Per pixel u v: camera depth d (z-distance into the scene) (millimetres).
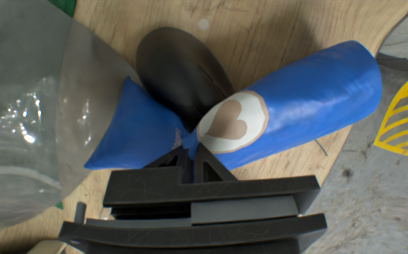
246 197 83
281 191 83
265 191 83
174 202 83
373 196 1408
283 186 84
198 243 70
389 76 1080
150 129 150
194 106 148
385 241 1576
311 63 145
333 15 195
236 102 140
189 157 129
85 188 265
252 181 86
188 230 74
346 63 140
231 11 197
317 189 82
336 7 191
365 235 1563
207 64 183
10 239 300
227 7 195
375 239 1575
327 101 141
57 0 182
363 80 138
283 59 213
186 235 72
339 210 1427
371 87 140
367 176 1332
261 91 141
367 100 146
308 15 197
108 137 164
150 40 181
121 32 202
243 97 140
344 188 1353
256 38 206
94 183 262
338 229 1512
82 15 192
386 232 1542
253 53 210
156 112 156
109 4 191
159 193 84
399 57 856
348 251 1635
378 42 203
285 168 257
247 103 139
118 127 161
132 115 157
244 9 196
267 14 198
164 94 158
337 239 1563
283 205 81
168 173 91
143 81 194
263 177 261
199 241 71
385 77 1082
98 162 162
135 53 209
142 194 84
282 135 151
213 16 198
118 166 164
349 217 1470
